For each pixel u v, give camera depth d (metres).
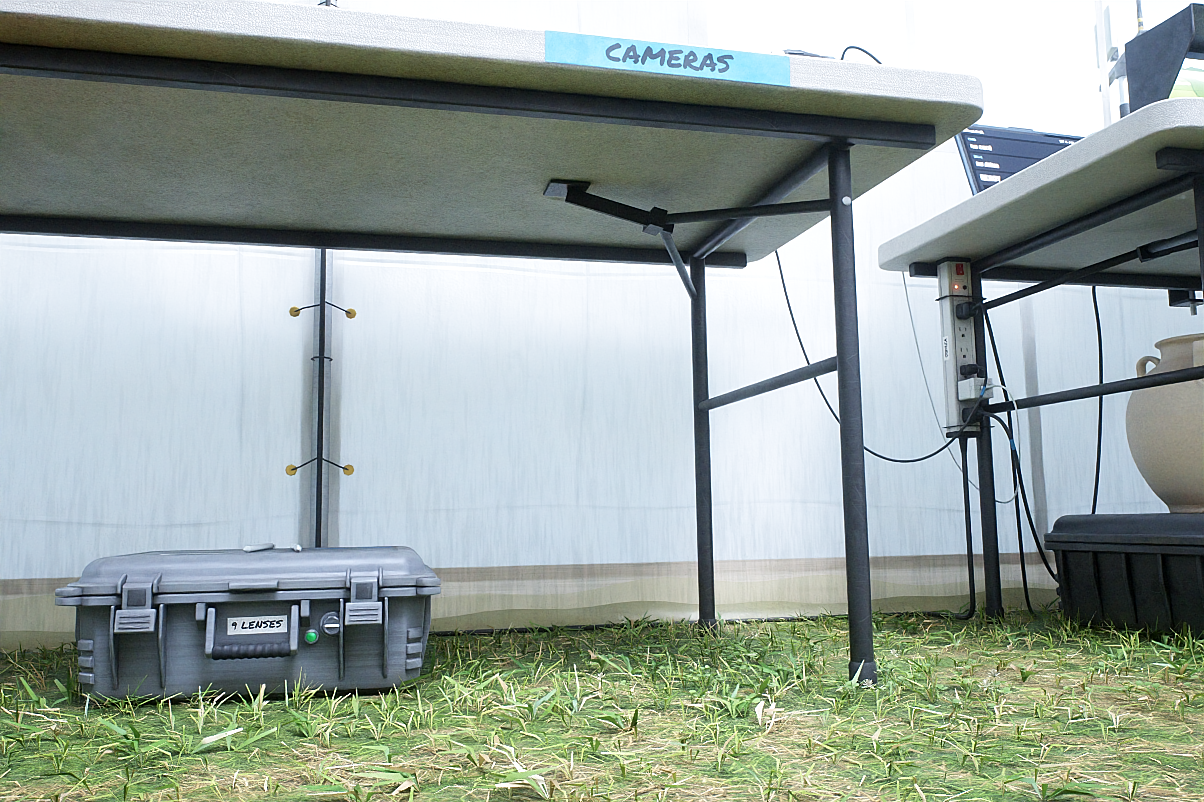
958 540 2.069
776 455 1.994
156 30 0.981
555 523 1.871
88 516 1.684
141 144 1.273
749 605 1.940
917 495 2.059
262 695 1.065
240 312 1.783
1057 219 1.660
